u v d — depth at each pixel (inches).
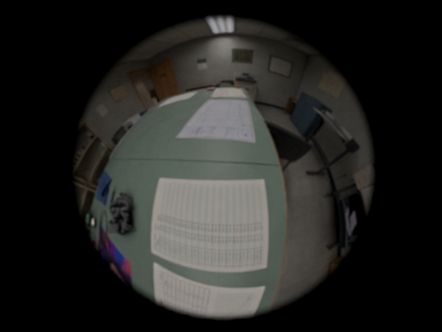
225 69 59.91
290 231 28.24
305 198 35.62
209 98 19.48
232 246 4.79
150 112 22.02
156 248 4.16
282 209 5.94
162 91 73.92
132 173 8.34
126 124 29.46
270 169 7.93
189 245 4.78
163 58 33.34
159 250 4.11
